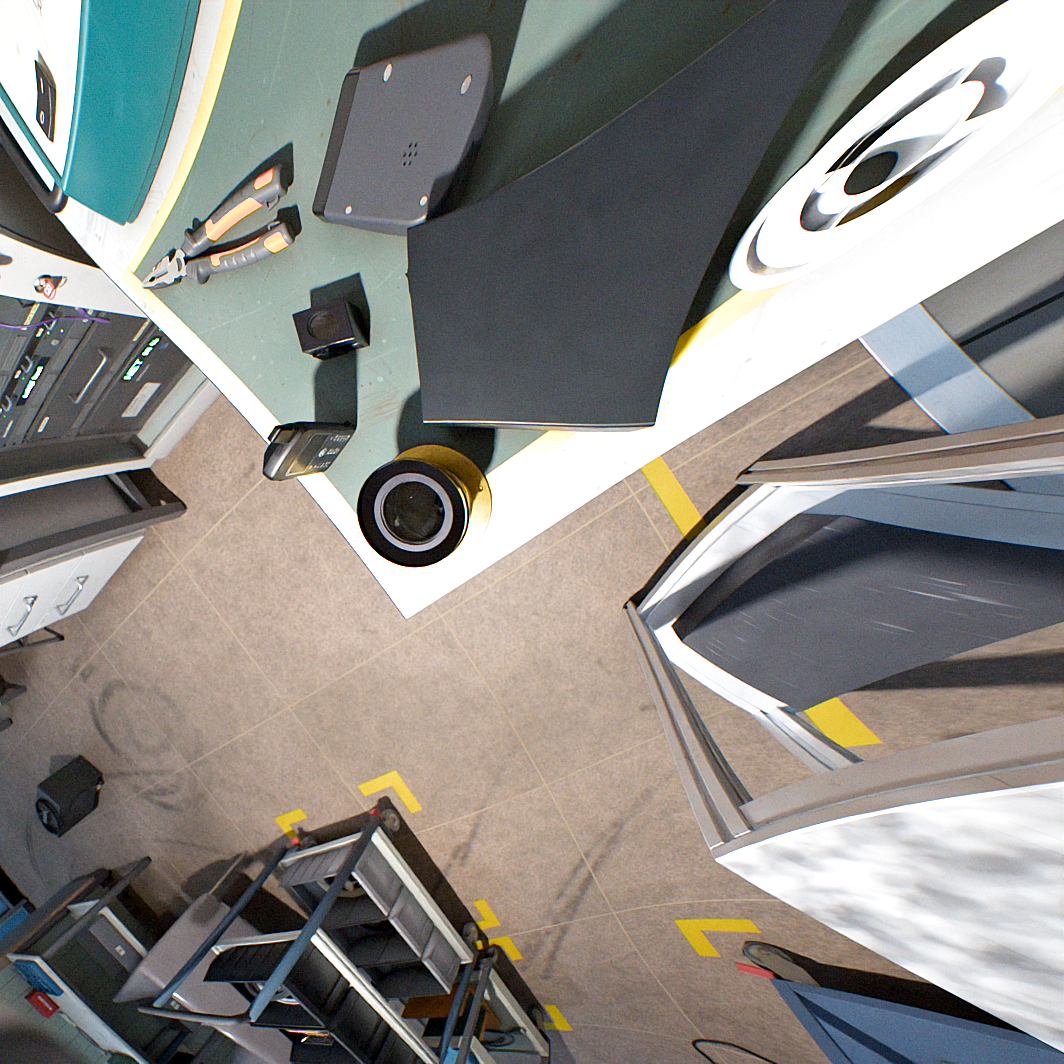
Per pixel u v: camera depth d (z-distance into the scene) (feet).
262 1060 5.138
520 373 0.925
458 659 4.402
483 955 5.607
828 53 0.808
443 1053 4.038
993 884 1.045
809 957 3.663
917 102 0.779
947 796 1.012
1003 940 1.084
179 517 5.253
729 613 2.426
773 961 3.635
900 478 1.753
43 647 7.582
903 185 0.811
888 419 2.425
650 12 0.857
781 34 0.670
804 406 2.497
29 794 10.073
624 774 3.885
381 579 1.624
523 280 0.841
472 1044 4.222
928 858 1.063
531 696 4.152
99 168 1.218
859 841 1.096
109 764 7.901
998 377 2.309
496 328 0.906
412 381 1.296
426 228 0.883
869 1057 3.431
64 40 1.077
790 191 0.791
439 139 0.924
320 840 6.207
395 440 1.406
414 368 1.274
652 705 3.542
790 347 0.887
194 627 5.844
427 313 0.964
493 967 5.146
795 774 3.169
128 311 2.496
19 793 10.353
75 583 4.707
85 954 8.513
